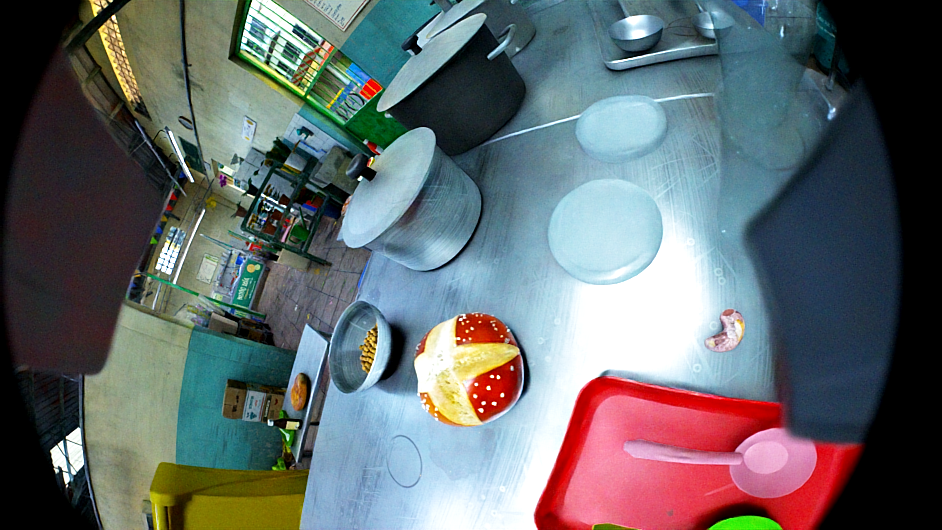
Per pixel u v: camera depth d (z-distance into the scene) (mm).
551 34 348
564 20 343
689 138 151
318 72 1879
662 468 93
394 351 275
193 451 1389
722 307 107
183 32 1111
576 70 271
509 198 264
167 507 422
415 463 205
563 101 266
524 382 179
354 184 3100
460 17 323
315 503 271
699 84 150
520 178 265
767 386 70
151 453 1034
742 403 70
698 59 152
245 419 1743
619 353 144
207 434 1551
